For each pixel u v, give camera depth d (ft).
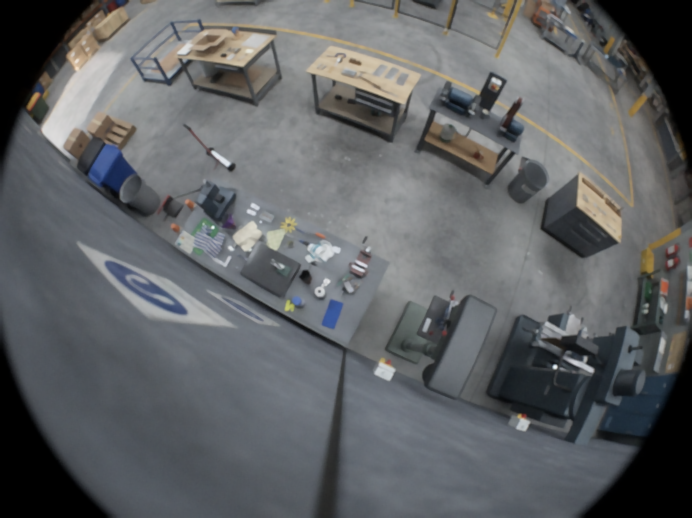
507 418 7.439
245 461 0.665
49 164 3.600
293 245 8.088
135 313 1.277
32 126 7.192
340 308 7.681
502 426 4.554
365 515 0.605
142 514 0.222
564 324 7.626
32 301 0.496
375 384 3.887
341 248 8.097
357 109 11.987
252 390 1.326
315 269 7.955
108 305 1.084
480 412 6.295
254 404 1.159
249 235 8.044
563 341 5.490
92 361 0.594
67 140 10.167
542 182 10.429
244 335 2.627
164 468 0.420
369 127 11.876
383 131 11.702
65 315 0.660
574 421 4.852
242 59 10.136
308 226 8.260
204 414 0.811
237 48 10.134
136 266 2.394
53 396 0.304
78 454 0.230
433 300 7.172
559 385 5.553
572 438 4.491
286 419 1.177
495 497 0.919
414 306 10.311
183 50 10.460
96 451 0.292
